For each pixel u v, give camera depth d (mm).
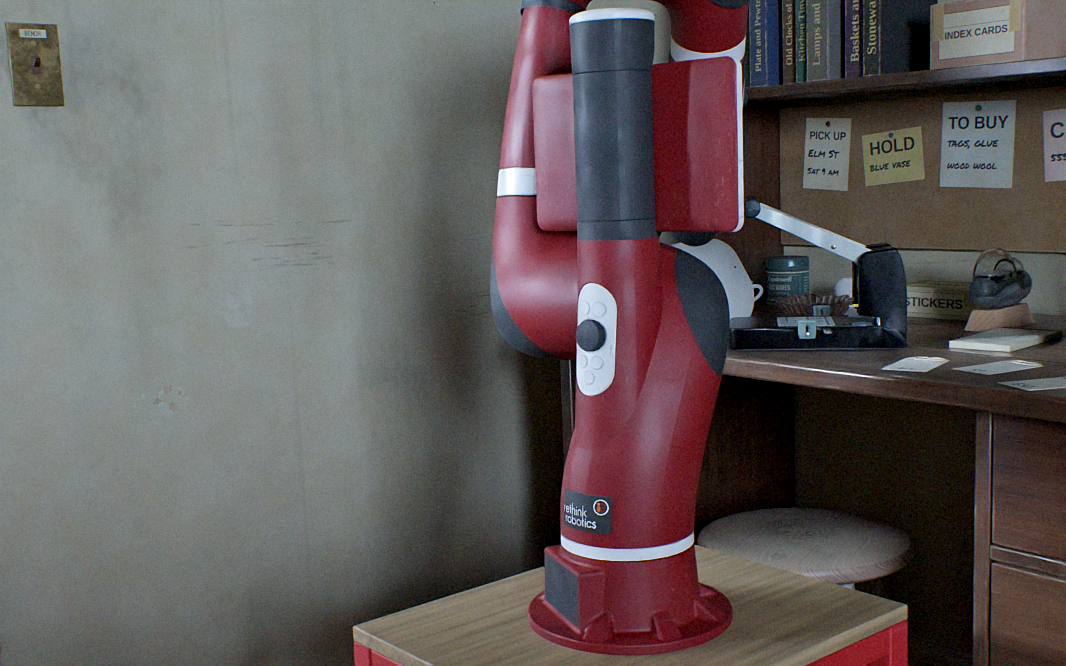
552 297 1296
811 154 2259
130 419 1844
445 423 2215
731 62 1110
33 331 1743
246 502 1978
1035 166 1927
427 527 2210
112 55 1779
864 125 2163
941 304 1944
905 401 2183
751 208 1667
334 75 2011
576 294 1272
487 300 2250
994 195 1987
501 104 2231
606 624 1180
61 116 1741
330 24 1998
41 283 1744
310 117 1990
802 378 1575
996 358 1565
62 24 1731
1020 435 1391
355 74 2035
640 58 1148
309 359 2027
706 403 1194
